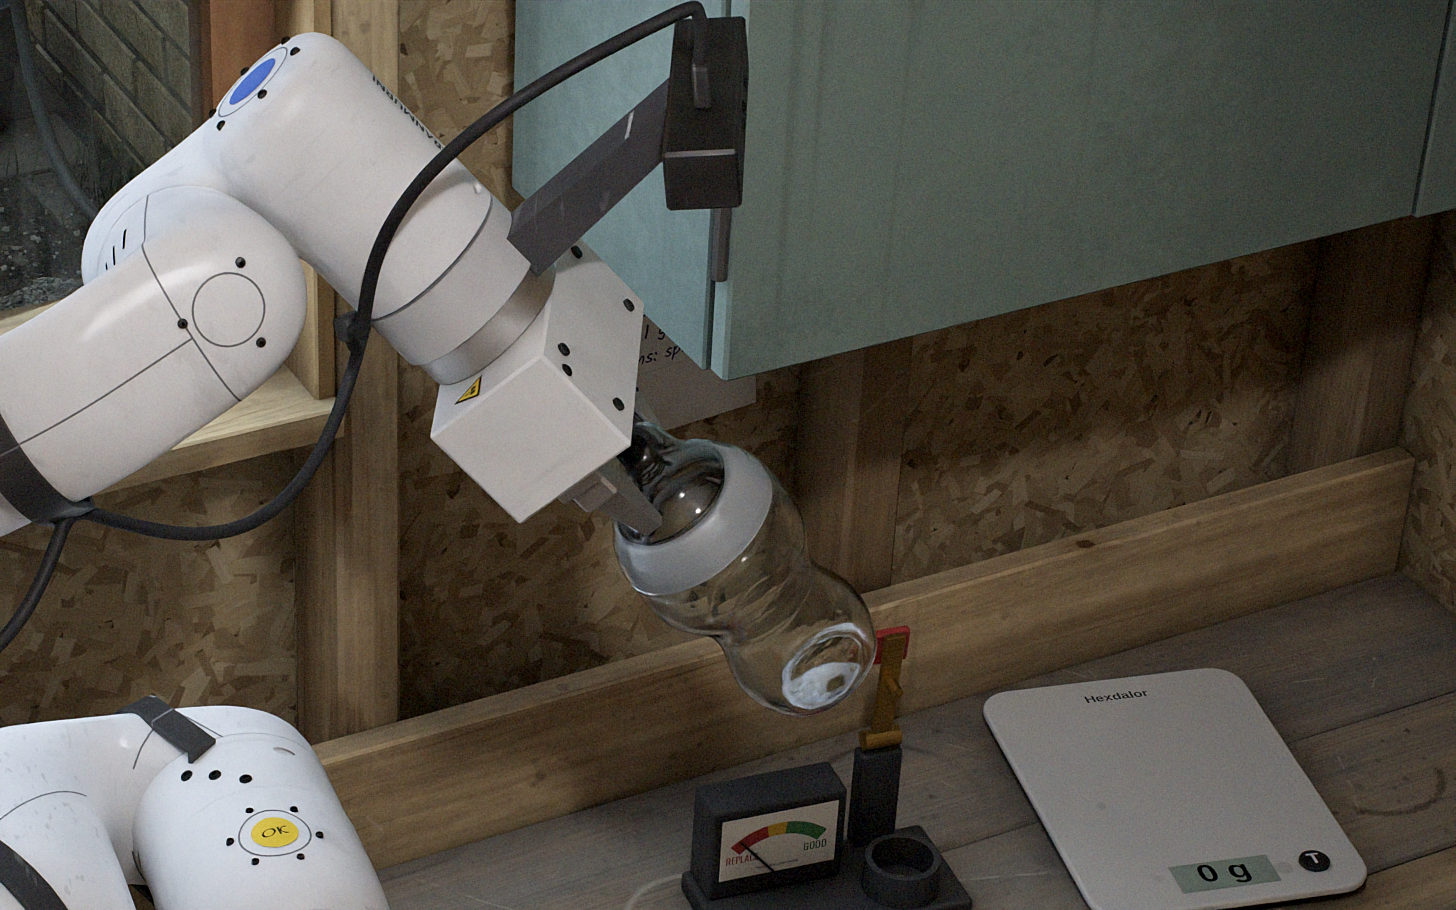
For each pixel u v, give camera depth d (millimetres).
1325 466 2254
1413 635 2247
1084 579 2175
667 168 1377
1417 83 1794
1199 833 2036
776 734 2114
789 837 1967
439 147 1450
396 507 1913
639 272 1723
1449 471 2243
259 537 1960
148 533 1437
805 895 1981
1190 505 2209
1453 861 2051
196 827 1544
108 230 1428
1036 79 1670
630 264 1730
